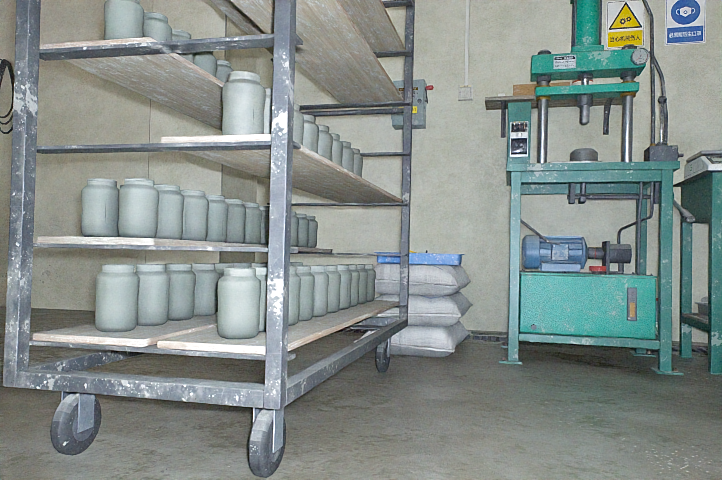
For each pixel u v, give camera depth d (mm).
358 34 1569
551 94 2561
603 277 2389
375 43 2162
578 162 2410
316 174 1486
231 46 1109
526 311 2455
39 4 1175
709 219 2344
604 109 3366
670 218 2295
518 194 2433
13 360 1135
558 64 2540
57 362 1235
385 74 1910
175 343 1102
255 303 1152
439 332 2484
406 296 2239
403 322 2166
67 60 1244
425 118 3584
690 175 2636
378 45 2182
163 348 1104
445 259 2606
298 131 1380
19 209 1142
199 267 1543
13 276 1140
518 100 3297
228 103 1146
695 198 2525
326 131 1613
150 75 1332
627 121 2510
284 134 1016
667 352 2284
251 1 1380
